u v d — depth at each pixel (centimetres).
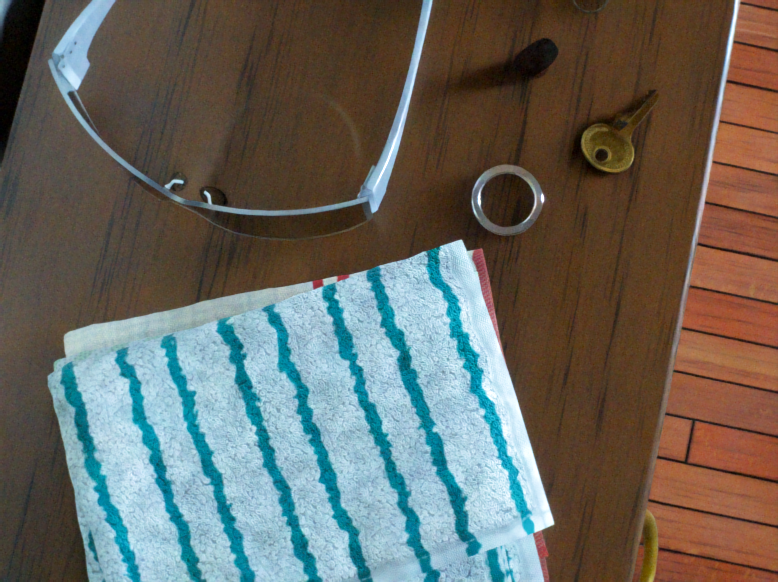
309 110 68.2
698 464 143.8
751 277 146.3
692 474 143.7
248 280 67.1
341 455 63.2
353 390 63.6
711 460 143.8
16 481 66.3
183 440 63.6
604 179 67.0
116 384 63.7
